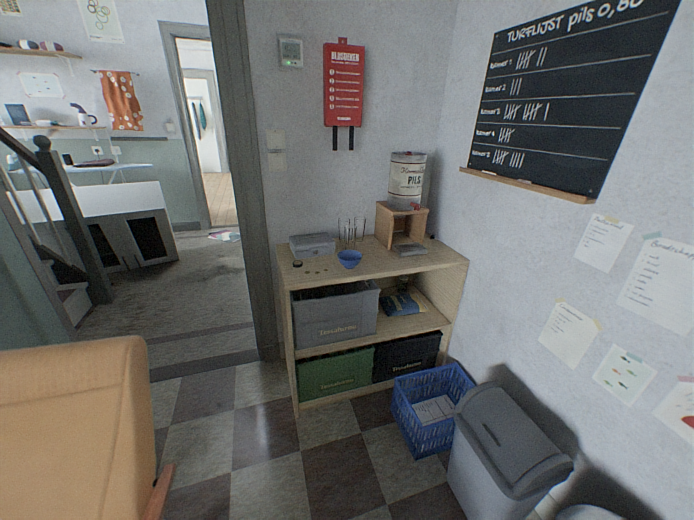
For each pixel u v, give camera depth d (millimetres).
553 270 965
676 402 701
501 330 1213
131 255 2639
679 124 645
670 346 701
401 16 1203
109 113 2886
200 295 2394
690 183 639
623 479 832
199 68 6309
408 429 1383
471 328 1394
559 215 926
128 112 2920
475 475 994
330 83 1192
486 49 1128
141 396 619
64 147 2980
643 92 698
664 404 724
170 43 2872
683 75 631
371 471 1236
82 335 1937
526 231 1047
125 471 598
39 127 2718
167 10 2772
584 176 834
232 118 1168
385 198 1549
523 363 1124
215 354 1813
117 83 2793
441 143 1459
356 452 1304
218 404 1502
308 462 1262
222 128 6926
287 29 1107
